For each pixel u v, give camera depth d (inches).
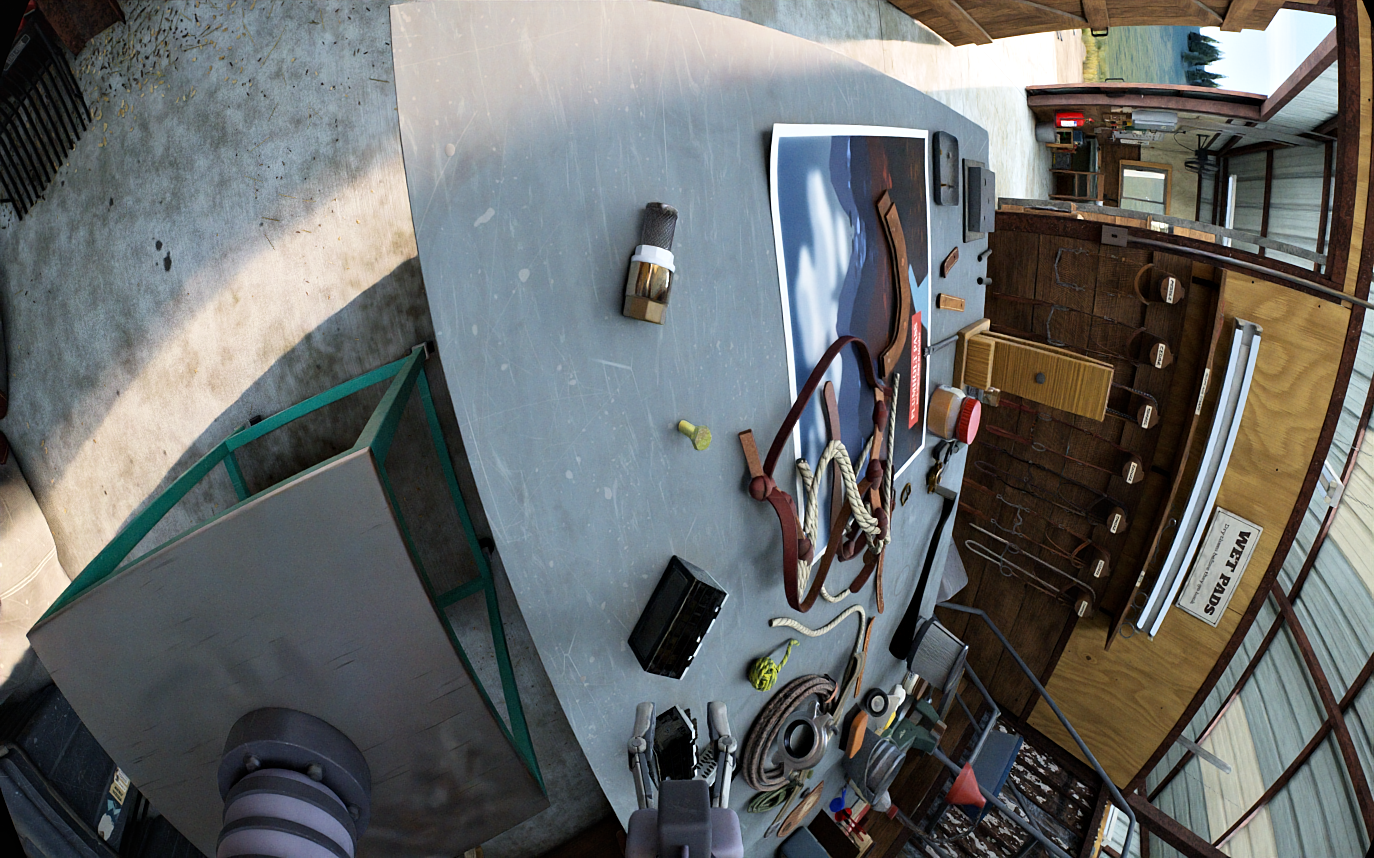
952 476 32.72
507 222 9.15
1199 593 34.96
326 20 21.76
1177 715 37.67
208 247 20.74
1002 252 58.81
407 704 14.71
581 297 10.83
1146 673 44.38
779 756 23.75
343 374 32.86
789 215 14.28
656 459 13.66
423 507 41.18
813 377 16.73
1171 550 38.03
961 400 25.62
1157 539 38.86
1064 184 180.75
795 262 15.03
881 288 18.86
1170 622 40.22
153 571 6.81
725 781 7.34
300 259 27.46
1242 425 27.24
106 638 5.06
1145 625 43.19
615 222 10.80
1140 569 42.50
